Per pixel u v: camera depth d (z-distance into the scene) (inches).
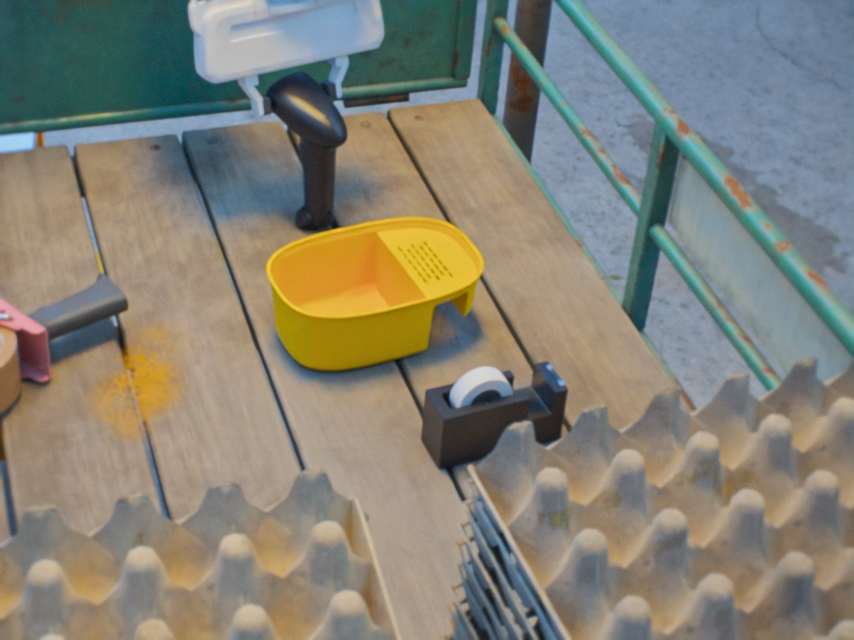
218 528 32.95
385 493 52.78
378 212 66.60
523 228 66.20
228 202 66.52
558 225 66.54
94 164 68.33
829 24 136.66
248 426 55.11
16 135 69.36
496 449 35.25
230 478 52.93
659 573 32.98
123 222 64.86
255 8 60.38
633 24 134.48
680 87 125.83
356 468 53.69
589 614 32.33
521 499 35.02
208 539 33.17
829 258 107.25
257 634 29.71
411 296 58.80
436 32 73.05
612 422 56.40
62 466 52.98
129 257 62.89
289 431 55.70
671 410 36.17
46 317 56.73
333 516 33.80
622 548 34.40
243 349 58.57
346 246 60.39
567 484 33.70
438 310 61.26
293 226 65.34
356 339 56.65
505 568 37.58
